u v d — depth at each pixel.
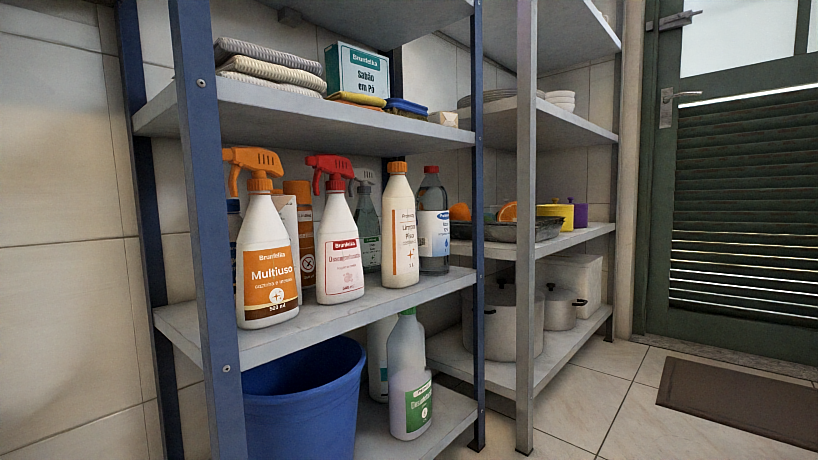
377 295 0.661
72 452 0.559
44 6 0.518
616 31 1.408
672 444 0.895
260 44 0.747
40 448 0.532
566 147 1.537
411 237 0.717
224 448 0.421
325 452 0.590
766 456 0.847
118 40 0.563
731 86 1.305
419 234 0.806
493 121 0.943
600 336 1.574
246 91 0.422
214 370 0.408
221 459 0.419
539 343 1.055
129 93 0.585
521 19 0.773
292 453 0.563
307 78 0.510
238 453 0.433
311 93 0.520
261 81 0.465
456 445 0.914
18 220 0.504
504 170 1.592
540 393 1.140
